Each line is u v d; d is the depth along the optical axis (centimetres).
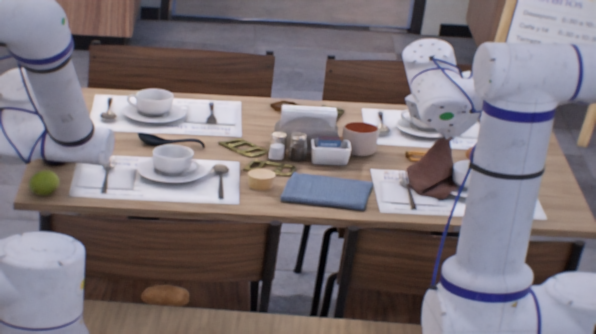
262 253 320.7
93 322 313.6
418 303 355.6
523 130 262.7
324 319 321.3
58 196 335.3
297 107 365.8
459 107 313.7
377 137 366.7
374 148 367.5
